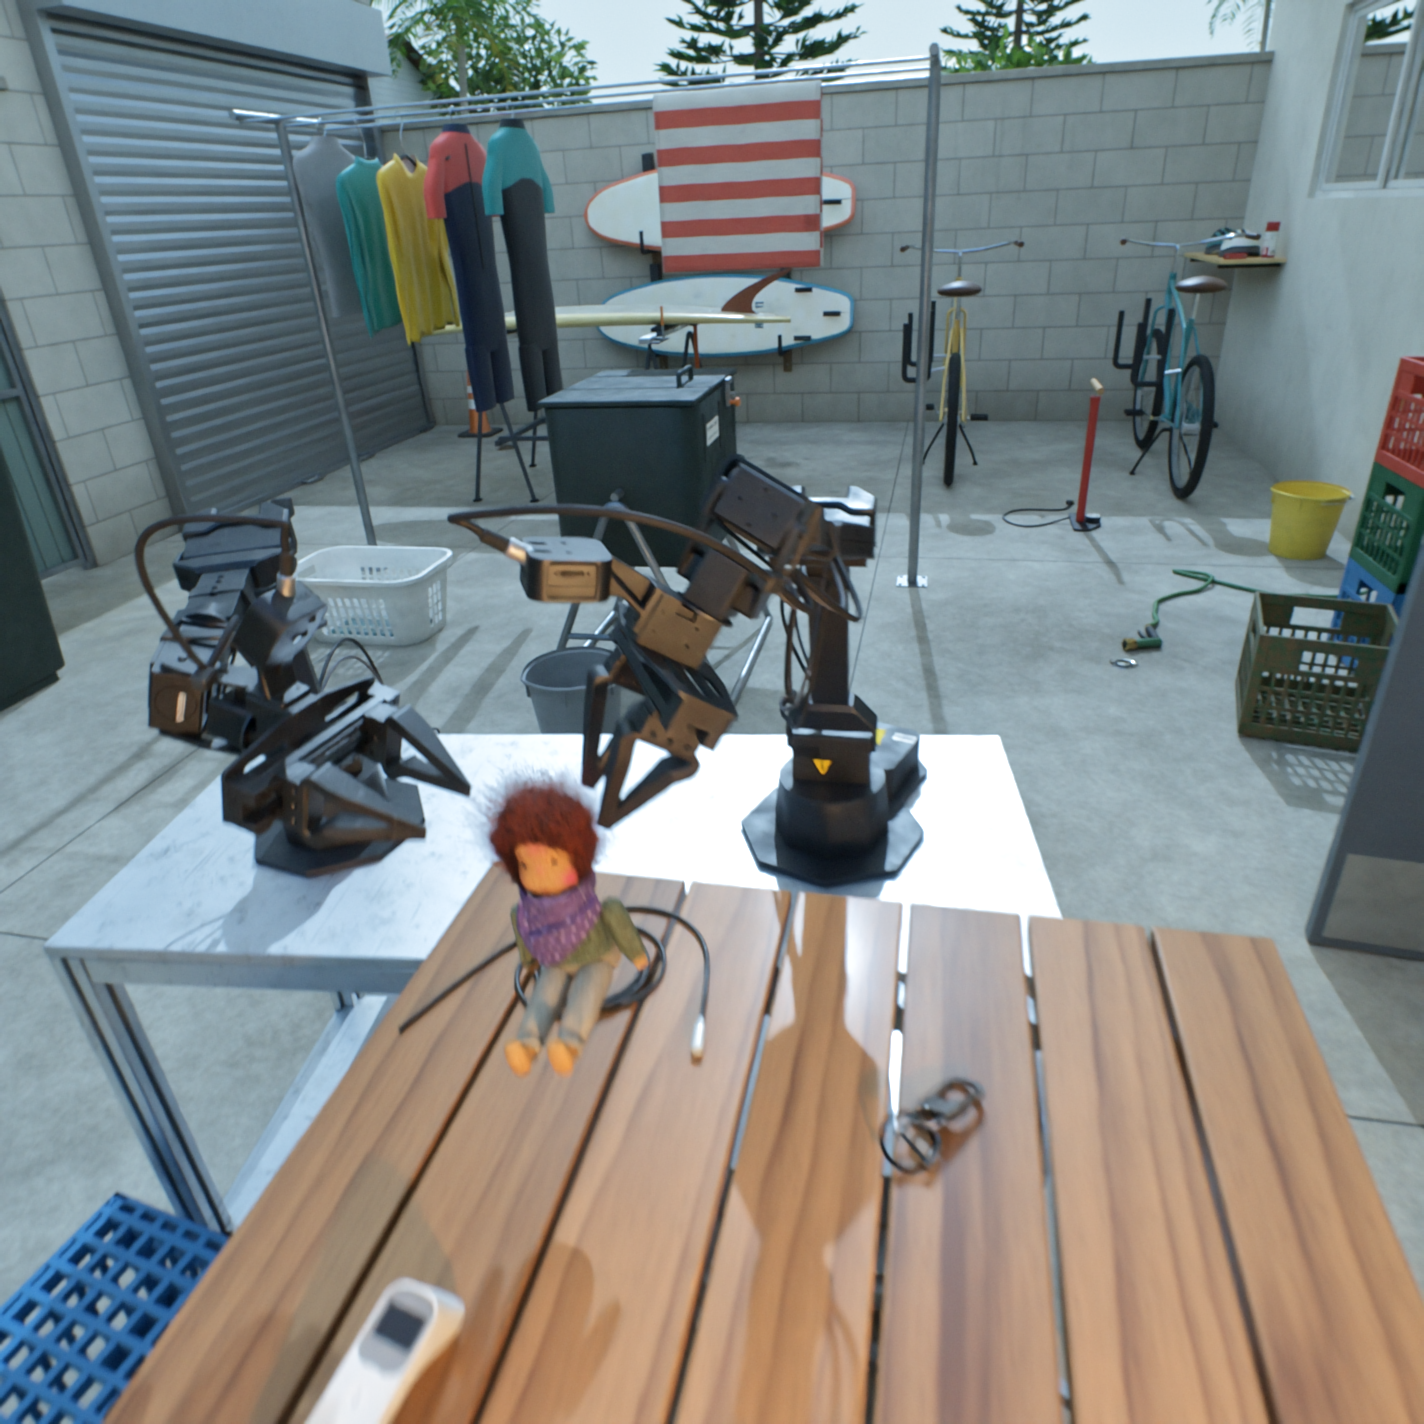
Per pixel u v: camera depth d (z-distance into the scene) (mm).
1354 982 1783
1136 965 808
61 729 3012
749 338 6385
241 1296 590
